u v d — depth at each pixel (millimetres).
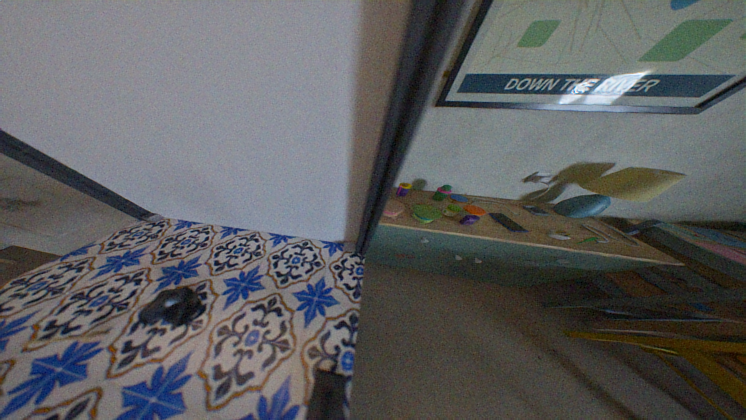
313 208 383
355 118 195
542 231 654
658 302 637
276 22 140
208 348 293
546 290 1078
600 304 778
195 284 396
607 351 808
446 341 823
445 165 800
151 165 350
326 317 343
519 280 916
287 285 401
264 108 204
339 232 467
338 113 194
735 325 565
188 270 428
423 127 673
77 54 189
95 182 465
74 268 423
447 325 884
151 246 495
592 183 663
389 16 127
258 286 396
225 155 286
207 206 474
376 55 146
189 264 444
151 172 373
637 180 567
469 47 458
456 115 616
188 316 330
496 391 680
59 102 252
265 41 151
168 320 322
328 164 262
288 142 240
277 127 223
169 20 151
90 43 177
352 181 285
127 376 261
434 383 694
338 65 157
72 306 346
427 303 982
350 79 164
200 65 177
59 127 300
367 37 138
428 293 1036
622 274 802
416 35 111
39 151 378
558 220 726
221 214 506
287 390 253
